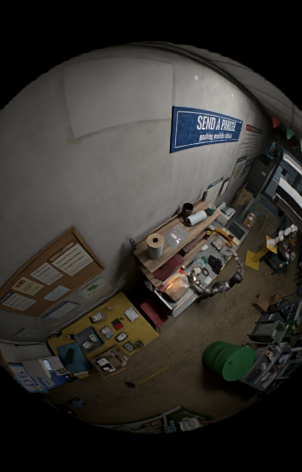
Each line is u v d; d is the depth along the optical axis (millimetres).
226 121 723
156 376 1539
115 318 1581
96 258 912
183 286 1551
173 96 394
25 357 679
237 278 1278
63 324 1334
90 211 641
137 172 668
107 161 510
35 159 287
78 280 939
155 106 409
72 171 433
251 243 2996
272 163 1755
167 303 1536
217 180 1457
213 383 1292
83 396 1026
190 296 1617
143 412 903
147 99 361
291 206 255
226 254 1930
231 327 1979
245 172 2214
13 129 138
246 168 2065
